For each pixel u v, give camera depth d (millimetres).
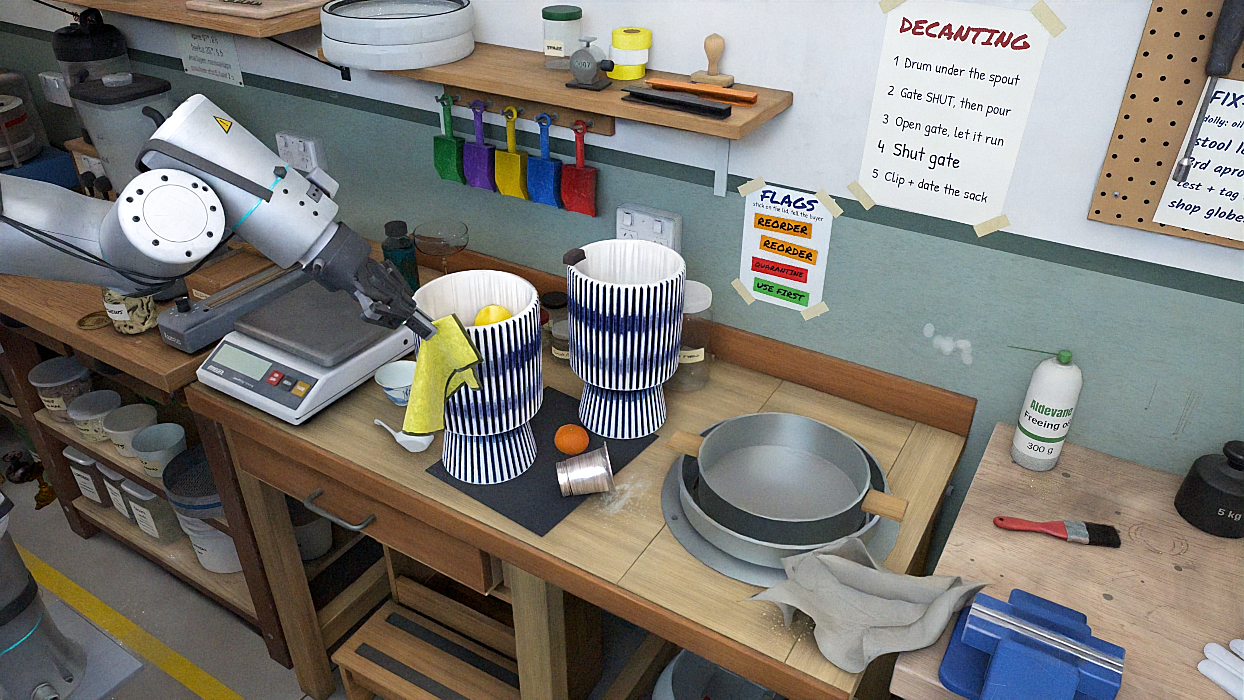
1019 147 1197
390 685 1794
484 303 1324
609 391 1380
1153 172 1107
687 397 1514
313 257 1019
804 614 1111
